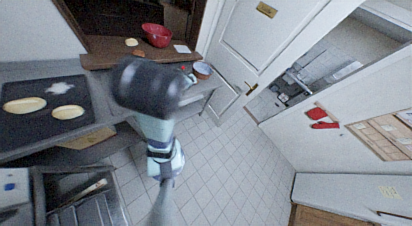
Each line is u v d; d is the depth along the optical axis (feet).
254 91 3.238
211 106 5.588
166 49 3.178
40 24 1.377
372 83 2.938
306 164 5.527
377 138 3.206
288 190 5.134
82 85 1.798
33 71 1.611
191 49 3.820
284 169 5.867
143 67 0.407
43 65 1.685
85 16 5.097
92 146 2.772
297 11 1.815
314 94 4.250
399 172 3.081
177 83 0.440
